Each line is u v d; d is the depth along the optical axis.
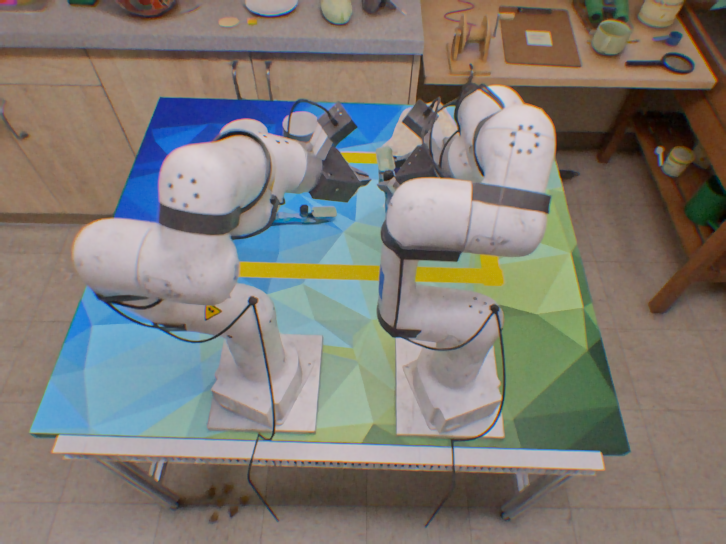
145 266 0.514
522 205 0.541
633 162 2.403
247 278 1.083
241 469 1.606
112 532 1.501
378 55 1.420
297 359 0.884
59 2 1.414
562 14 1.730
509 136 0.539
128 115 1.593
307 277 1.087
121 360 0.974
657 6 1.648
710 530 1.531
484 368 0.880
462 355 0.756
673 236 2.158
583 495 1.580
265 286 1.073
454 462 0.863
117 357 0.978
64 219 2.105
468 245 0.564
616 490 1.590
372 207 1.200
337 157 0.838
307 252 1.124
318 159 0.770
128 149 1.707
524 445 0.898
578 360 0.990
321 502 1.556
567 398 0.947
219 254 0.520
